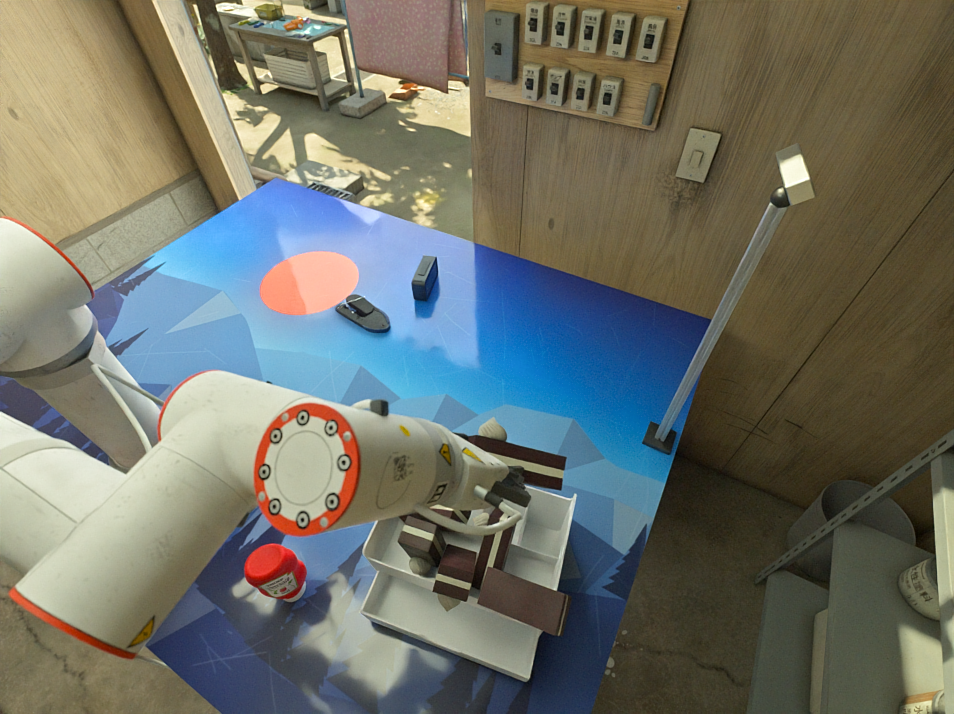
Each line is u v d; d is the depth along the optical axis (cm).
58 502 30.0
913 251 105.6
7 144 167.2
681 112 110.2
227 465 32.5
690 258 133.2
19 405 114.7
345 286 141.4
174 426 34.8
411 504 35.3
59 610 25.8
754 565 164.3
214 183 231.1
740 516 175.6
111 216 203.9
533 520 92.5
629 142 120.5
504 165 143.3
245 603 85.2
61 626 25.5
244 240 157.5
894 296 113.6
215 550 32.6
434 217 307.2
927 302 110.9
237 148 219.5
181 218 231.0
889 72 88.6
